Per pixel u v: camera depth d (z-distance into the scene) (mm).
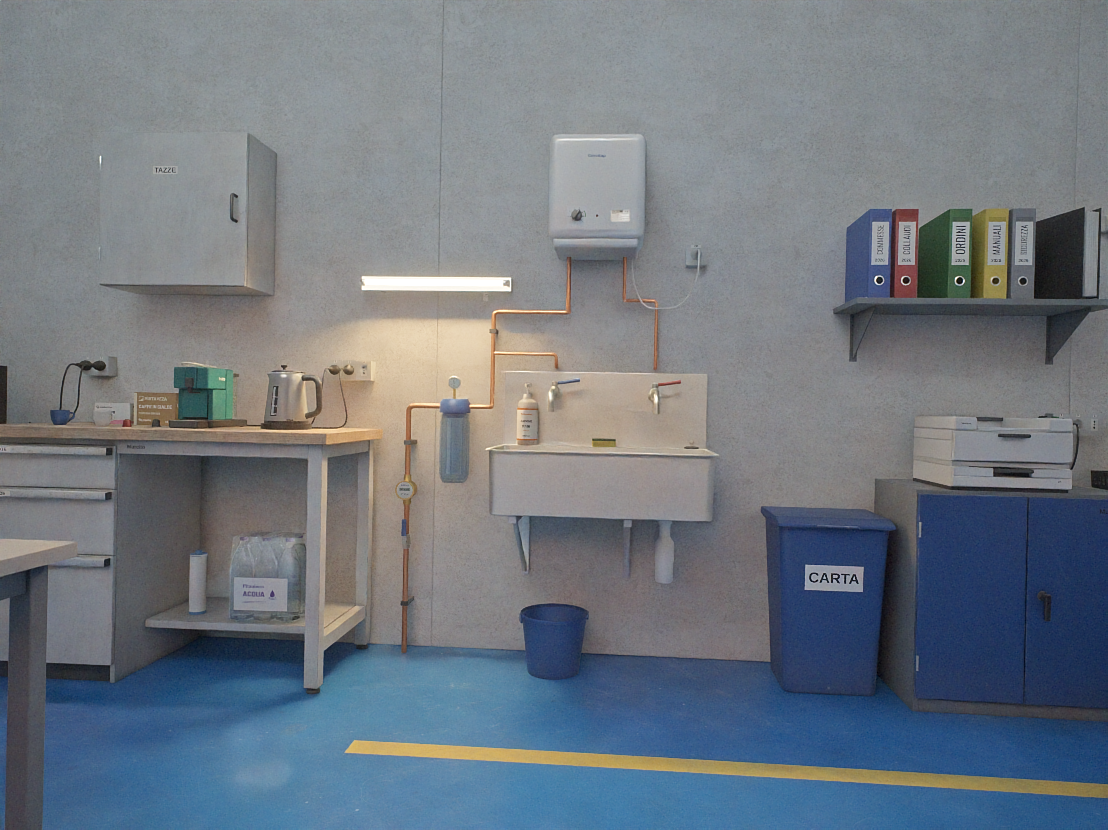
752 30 3048
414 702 2561
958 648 2547
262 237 3092
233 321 3223
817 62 3028
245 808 1874
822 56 3027
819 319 3031
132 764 2091
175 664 2888
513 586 3133
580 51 3102
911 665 2590
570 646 2806
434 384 3155
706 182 3064
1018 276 2689
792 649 2712
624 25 3088
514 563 3132
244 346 3219
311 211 3194
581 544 3110
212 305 3230
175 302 3242
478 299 3139
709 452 2802
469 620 3148
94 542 2674
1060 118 2957
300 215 3198
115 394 3265
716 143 3061
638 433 3084
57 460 2683
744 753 2230
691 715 2500
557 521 3117
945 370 2994
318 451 2609
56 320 3285
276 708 2490
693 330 3071
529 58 3119
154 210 2986
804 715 2521
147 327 3253
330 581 3194
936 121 2993
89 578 2675
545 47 3114
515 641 3133
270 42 3205
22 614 1312
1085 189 2951
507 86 3127
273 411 2792
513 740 2284
